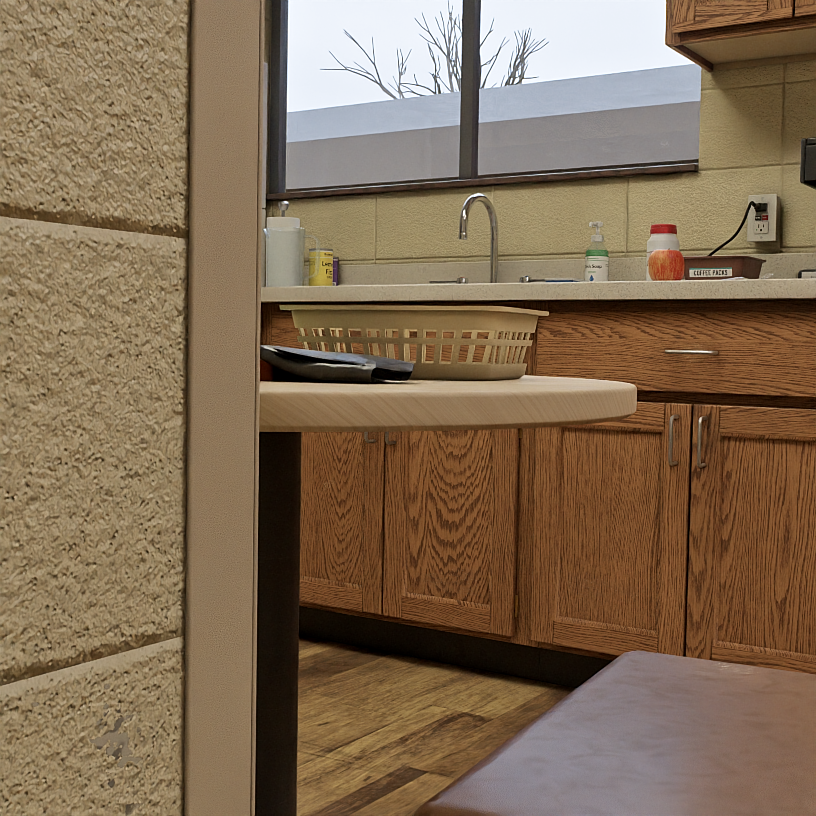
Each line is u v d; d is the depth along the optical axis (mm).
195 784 611
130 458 569
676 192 3038
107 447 556
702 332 2385
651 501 2466
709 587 2394
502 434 2647
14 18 502
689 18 2670
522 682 2712
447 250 3425
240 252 622
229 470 623
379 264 3538
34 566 523
